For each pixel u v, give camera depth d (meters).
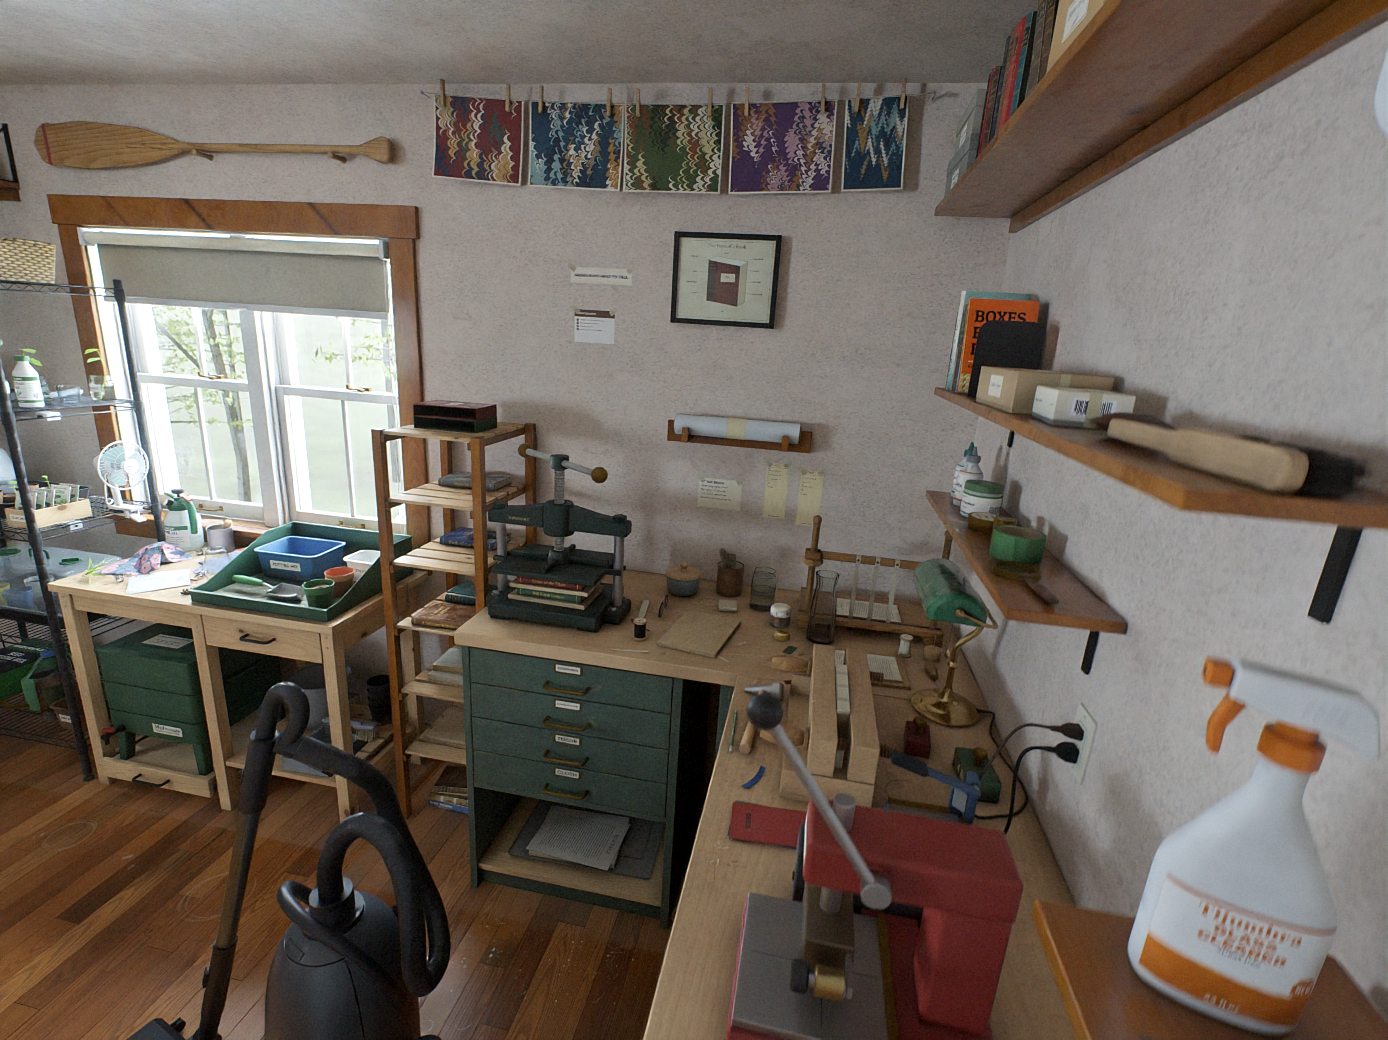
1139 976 0.513
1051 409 0.956
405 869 1.225
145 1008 1.657
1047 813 1.190
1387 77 0.371
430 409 2.124
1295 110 0.734
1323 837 0.591
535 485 2.322
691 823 2.270
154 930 1.864
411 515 2.461
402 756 2.260
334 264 2.293
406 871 1.226
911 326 1.983
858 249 1.956
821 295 2.009
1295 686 0.430
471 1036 1.640
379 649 2.672
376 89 2.101
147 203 2.331
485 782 1.952
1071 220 1.400
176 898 1.968
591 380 2.214
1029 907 1.024
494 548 2.241
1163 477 0.572
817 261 1.986
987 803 1.255
